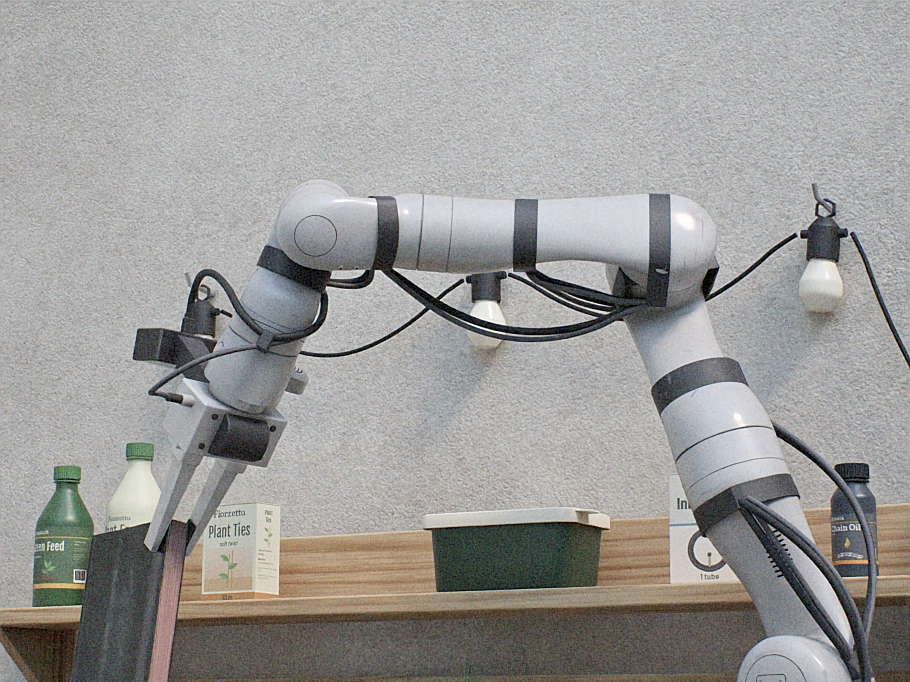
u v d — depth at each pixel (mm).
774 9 2091
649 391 2085
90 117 2573
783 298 2026
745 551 1666
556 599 1897
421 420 2225
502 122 2242
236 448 1773
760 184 2062
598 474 2098
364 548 2187
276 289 1751
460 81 2282
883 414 1949
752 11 2104
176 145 2488
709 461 1671
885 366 1957
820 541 1918
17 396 2550
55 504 2298
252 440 1780
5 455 2542
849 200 2008
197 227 2446
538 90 2225
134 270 2486
